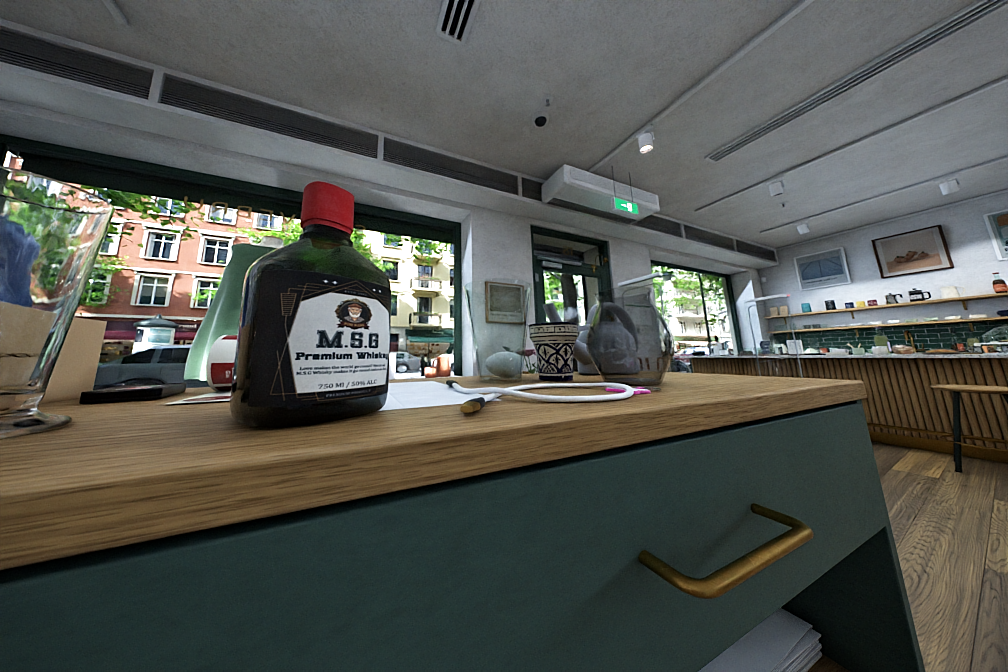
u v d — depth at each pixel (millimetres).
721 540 226
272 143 1905
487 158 2483
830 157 2522
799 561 266
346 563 124
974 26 1517
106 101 1583
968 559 998
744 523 242
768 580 243
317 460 124
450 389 347
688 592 164
